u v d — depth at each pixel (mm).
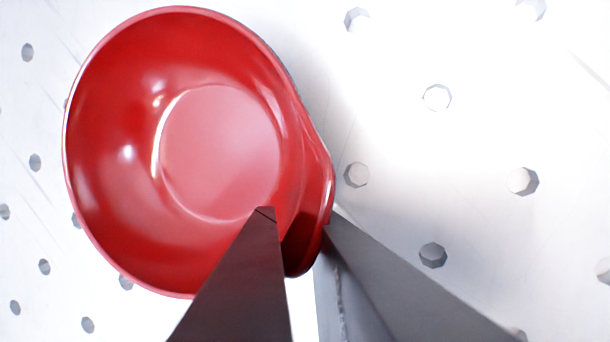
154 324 206
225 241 166
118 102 163
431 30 148
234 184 168
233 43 141
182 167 175
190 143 173
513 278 148
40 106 216
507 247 148
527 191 149
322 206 102
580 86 134
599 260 138
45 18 208
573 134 137
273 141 160
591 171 136
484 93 145
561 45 135
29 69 216
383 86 156
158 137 177
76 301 223
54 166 217
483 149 147
